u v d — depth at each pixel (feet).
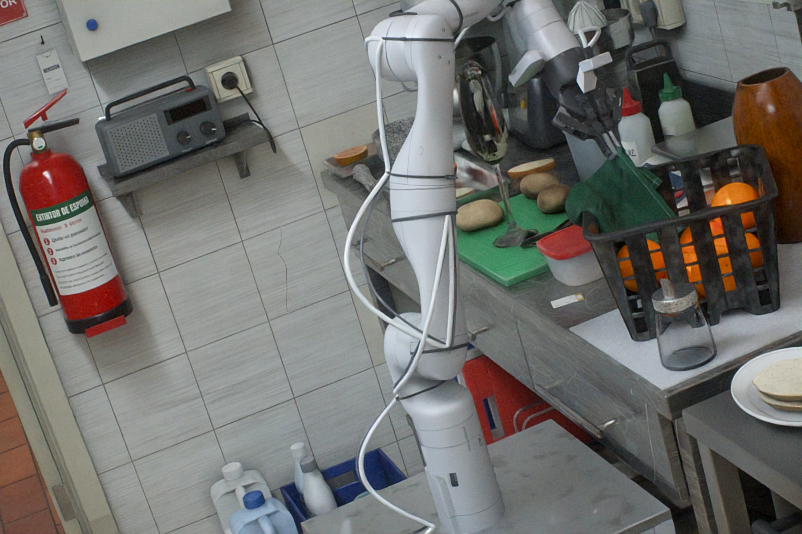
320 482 12.405
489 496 7.927
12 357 12.730
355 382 13.057
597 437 8.483
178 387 12.611
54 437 12.384
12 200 11.537
